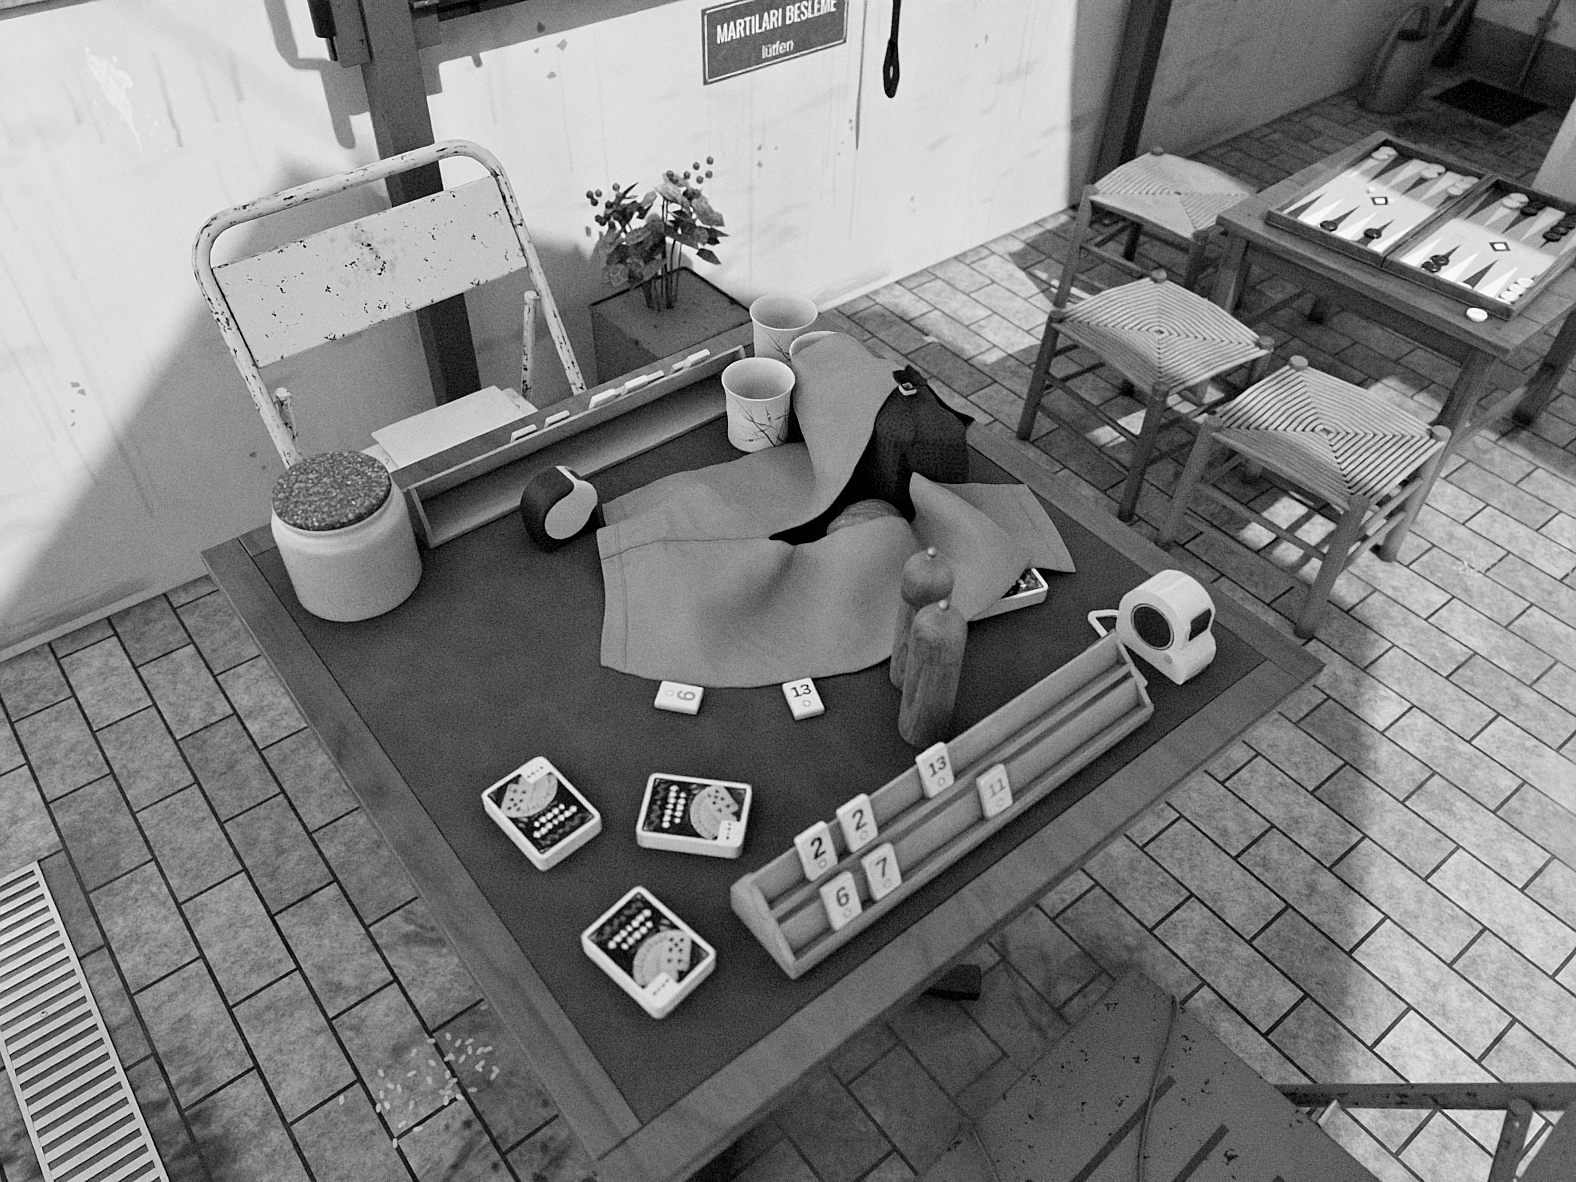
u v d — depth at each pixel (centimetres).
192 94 177.1
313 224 199.8
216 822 188.0
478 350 235.1
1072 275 288.6
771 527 123.7
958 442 125.4
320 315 161.5
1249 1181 110.4
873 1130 157.0
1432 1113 159.9
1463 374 218.6
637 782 105.6
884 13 250.5
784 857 92.6
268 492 223.8
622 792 104.9
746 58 234.8
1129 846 187.9
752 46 234.1
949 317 291.6
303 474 114.8
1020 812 103.7
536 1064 88.0
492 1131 156.1
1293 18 346.7
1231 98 350.3
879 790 97.2
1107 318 239.0
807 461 136.6
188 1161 152.8
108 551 210.5
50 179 171.9
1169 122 337.6
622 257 221.9
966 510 123.0
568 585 122.4
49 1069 160.5
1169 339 234.0
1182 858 186.6
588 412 131.3
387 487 114.0
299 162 192.6
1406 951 176.3
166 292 191.2
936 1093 160.5
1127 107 305.6
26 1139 154.4
